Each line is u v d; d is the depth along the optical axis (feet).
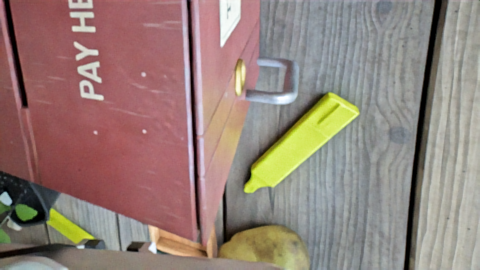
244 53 0.735
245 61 0.752
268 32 1.003
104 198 0.569
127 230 1.549
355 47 0.901
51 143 0.603
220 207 1.256
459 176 0.868
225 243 1.217
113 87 0.494
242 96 0.733
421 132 0.893
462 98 0.823
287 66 0.894
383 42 0.868
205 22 0.429
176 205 0.492
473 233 0.889
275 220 1.154
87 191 0.587
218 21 0.496
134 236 1.535
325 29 0.925
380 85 0.896
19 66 0.910
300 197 1.088
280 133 1.065
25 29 0.559
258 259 1.092
